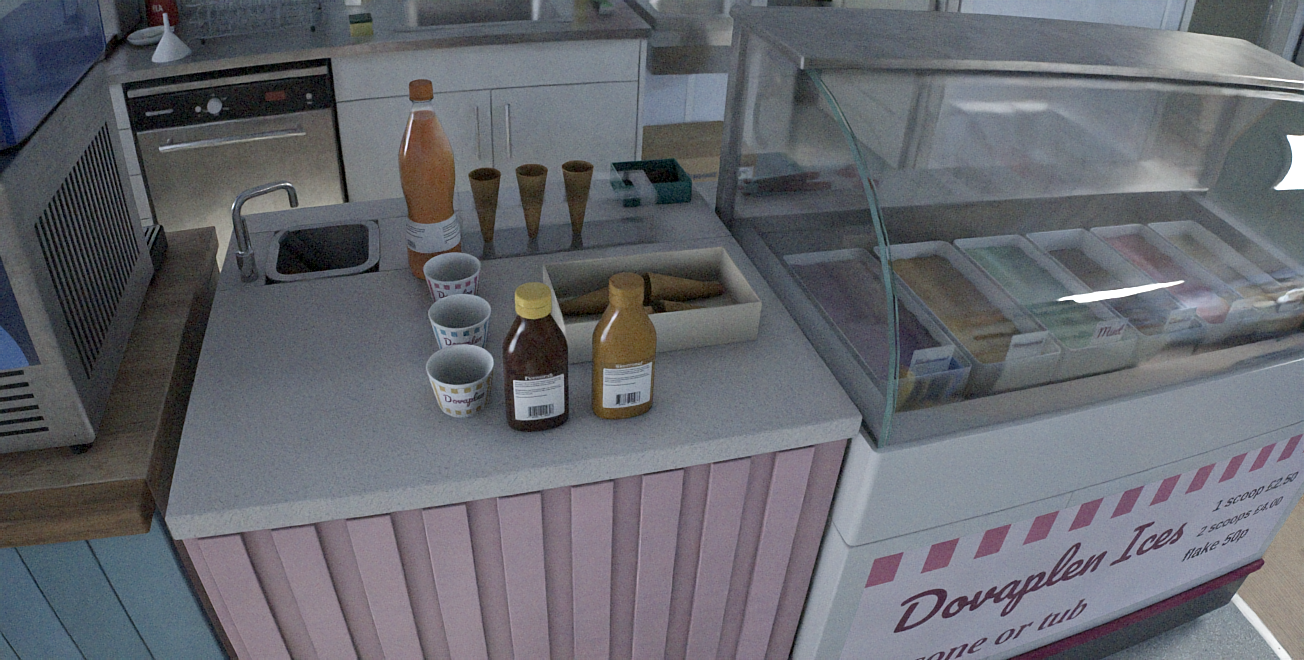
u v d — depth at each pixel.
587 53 2.445
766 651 1.309
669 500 1.019
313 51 2.166
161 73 2.058
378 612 0.992
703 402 1.020
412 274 1.219
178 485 0.846
